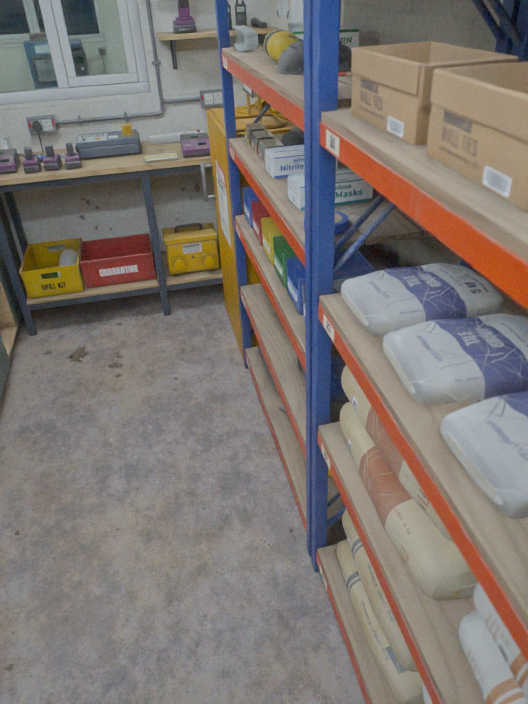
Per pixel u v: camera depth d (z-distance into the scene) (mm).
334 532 2034
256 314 2397
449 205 673
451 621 1060
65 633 1761
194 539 2034
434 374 1036
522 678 799
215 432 2503
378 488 1209
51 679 1646
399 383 1019
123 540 2043
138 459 2383
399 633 1355
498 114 625
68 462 2386
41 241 3452
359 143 918
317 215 1198
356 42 1785
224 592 1855
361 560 1541
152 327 3275
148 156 2938
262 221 2054
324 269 1272
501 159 637
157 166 2880
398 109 873
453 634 1039
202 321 3308
